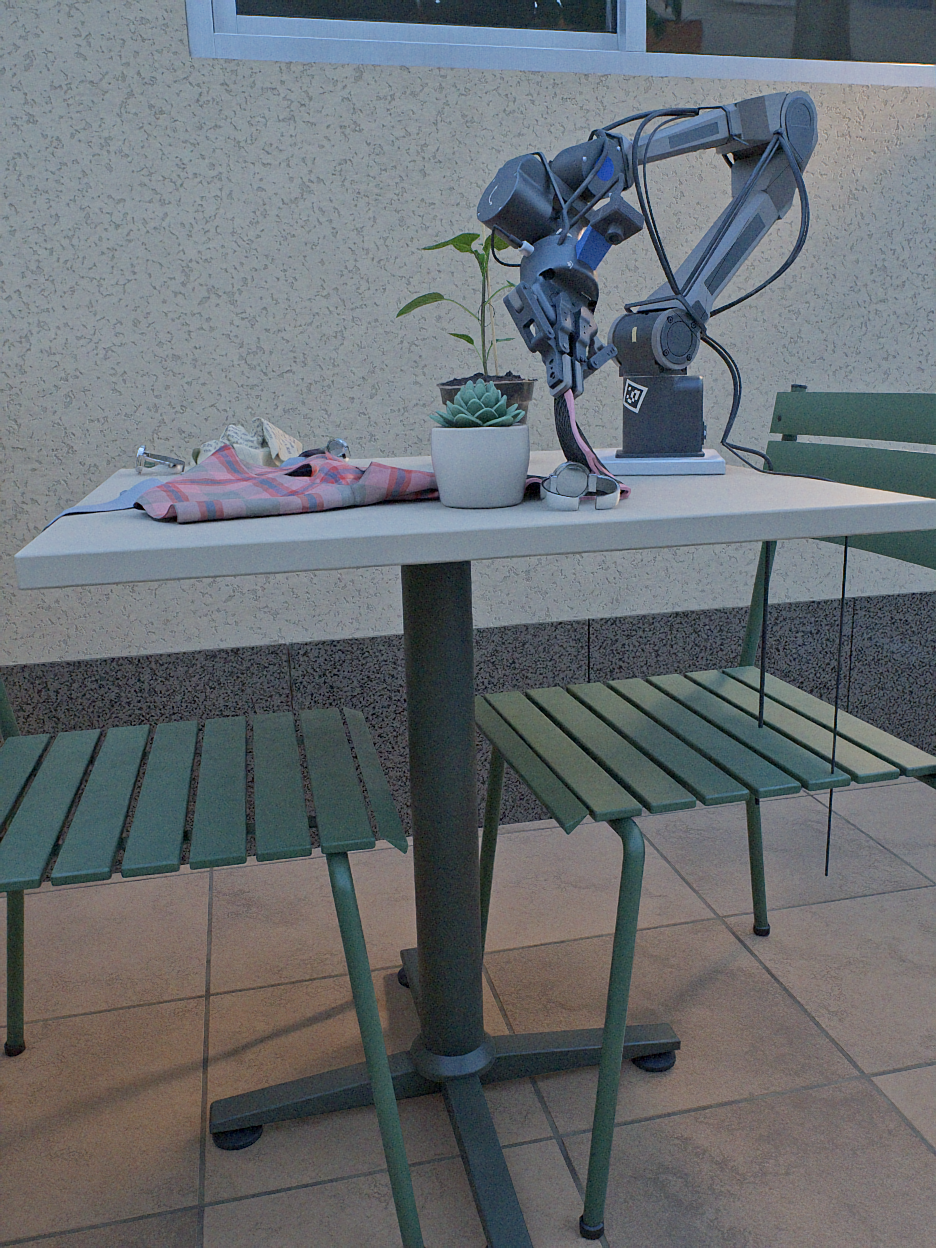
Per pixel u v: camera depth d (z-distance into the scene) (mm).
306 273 1718
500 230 965
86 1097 1278
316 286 1726
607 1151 1034
